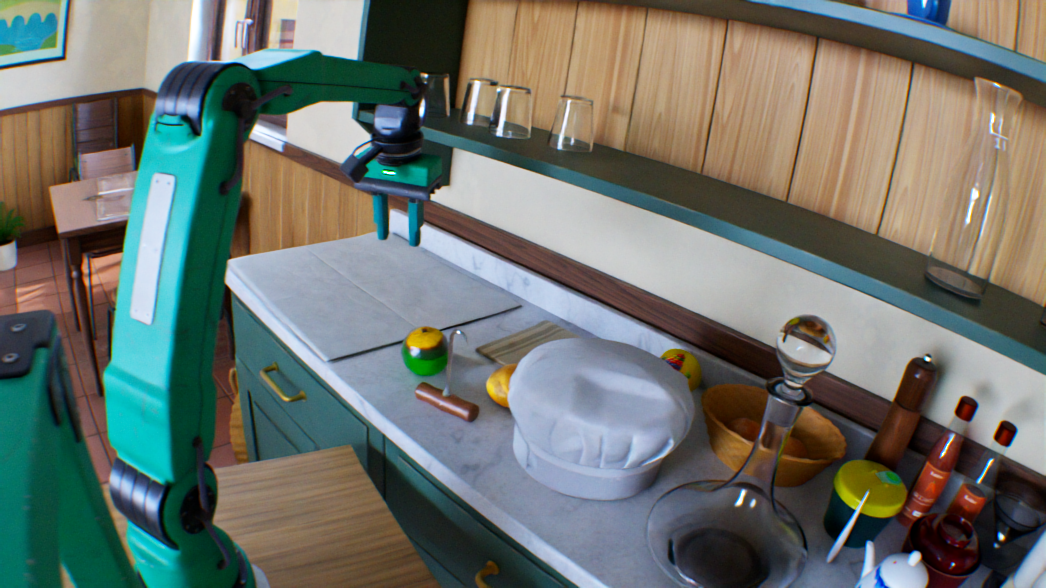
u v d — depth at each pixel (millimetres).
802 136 862
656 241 1105
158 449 421
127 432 430
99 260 3274
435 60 1288
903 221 777
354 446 980
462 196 1437
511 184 1322
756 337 1002
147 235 416
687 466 837
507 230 1358
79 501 194
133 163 2779
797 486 808
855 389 871
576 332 1193
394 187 802
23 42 2726
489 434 857
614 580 626
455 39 1303
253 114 447
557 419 708
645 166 978
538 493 753
